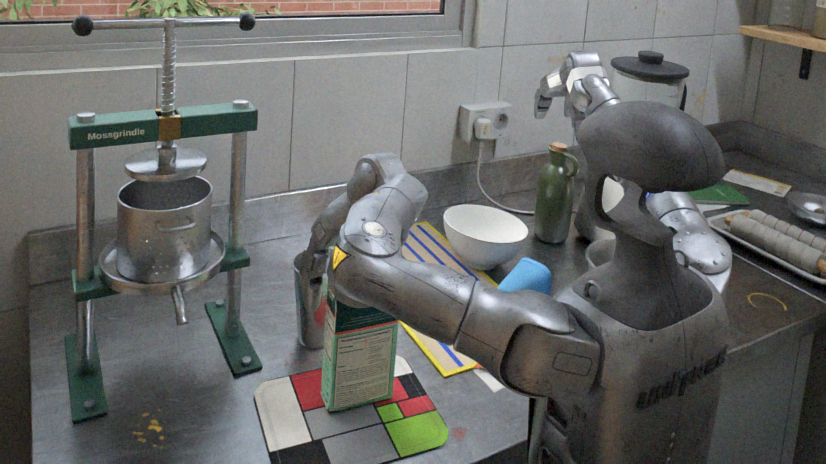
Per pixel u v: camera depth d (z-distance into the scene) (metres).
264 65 1.259
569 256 1.320
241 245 0.988
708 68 1.925
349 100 1.360
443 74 1.466
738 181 1.773
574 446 0.666
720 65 1.949
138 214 0.870
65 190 1.120
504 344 0.621
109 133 0.859
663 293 0.667
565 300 0.682
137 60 1.168
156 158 0.913
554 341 0.619
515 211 1.493
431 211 1.472
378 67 1.382
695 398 0.683
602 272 0.706
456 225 1.312
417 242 1.325
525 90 1.591
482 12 1.492
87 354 0.900
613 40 1.714
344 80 1.347
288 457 0.797
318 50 1.336
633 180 0.653
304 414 0.865
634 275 0.679
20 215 1.092
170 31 0.891
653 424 0.646
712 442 1.120
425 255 1.277
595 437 0.638
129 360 0.945
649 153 0.643
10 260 1.095
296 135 1.314
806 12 1.860
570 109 1.124
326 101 1.335
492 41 1.519
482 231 1.326
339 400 0.868
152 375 0.919
